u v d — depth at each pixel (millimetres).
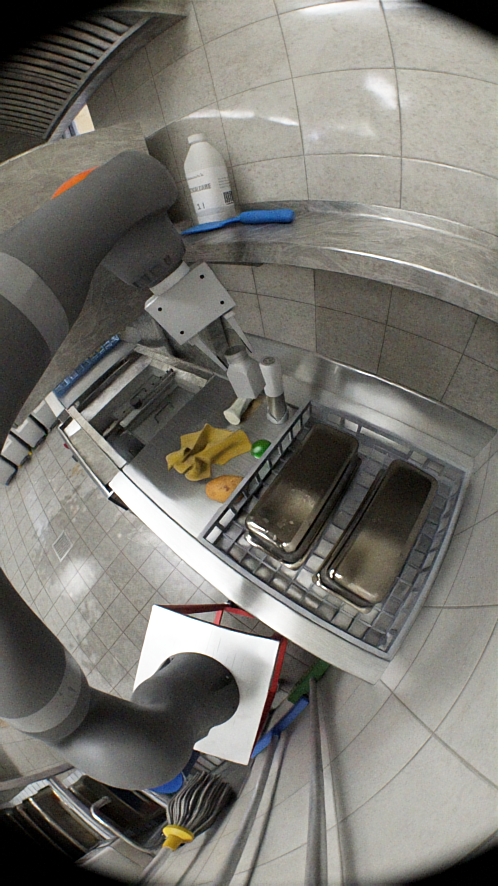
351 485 691
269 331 835
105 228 156
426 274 207
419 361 581
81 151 230
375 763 159
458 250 246
